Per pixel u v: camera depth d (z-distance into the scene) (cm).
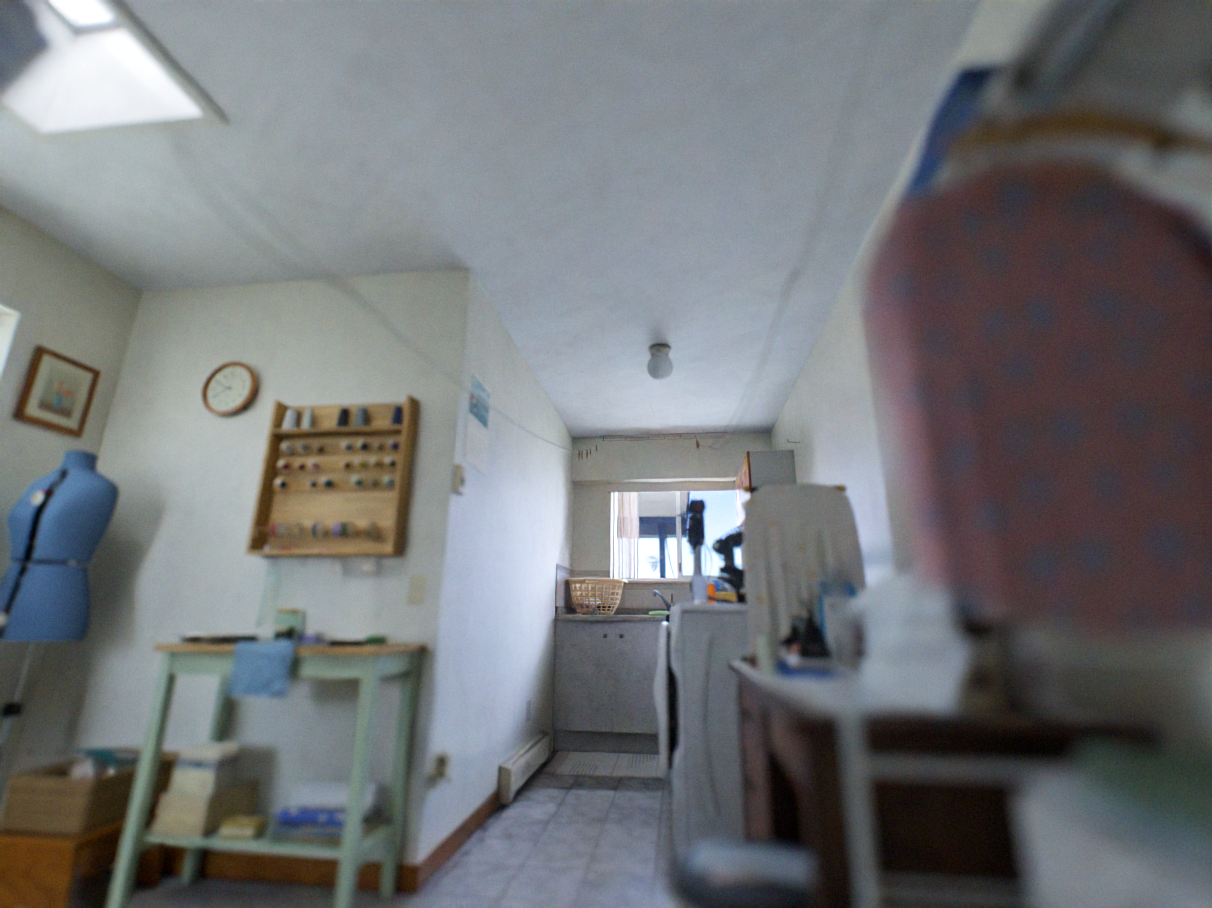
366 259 251.3
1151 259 76.6
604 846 229.4
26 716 223.9
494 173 201.6
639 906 182.0
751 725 161.7
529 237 235.5
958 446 68.8
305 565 226.8
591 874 204.2
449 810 218.7
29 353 228.5
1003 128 71.5
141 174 204.0
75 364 243.9
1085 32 71.9
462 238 236.6
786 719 95.1
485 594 265.5
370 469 233.0
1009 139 71.2
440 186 208.0
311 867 194.1
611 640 404.0
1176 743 93.0
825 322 299.6
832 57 158.7
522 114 177.8
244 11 148.3
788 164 196.2
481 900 184.7
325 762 204.4
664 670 233.7
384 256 249.0
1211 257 77.0
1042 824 65.2
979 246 77.0
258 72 165.0
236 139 188.4
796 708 100.7
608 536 486.3
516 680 312.0
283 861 195.8
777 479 383.3
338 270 259.6
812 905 93.0
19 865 168.6
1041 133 71.6
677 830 213.4
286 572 227.0
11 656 219.7
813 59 159.3
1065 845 61.3
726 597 408.3
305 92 171.2
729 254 245.0
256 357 258.4
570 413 438.6
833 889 84.5
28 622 196.9
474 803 245.0
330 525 229.6
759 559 232.0
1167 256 76.9
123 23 150.5
